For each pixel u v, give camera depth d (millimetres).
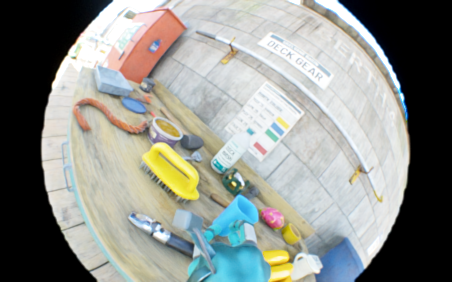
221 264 81
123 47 518
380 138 379
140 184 215
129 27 533
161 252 136
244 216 218
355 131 464
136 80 695
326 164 537
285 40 535
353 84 432
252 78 625
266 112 615
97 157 162
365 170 400
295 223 547
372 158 417
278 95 589
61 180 304
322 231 539
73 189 189
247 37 605
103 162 170
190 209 265
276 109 599
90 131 175
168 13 424
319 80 509
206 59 694
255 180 602
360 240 398
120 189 168
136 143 293
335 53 440
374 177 407
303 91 498
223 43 653
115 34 2351
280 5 484
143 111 434
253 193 522
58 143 371
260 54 597
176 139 374
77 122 145
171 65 775
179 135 407
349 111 471
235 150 488
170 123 430
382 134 368
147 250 122
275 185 627
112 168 181
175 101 708
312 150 560
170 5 793
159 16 409
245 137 489
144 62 635
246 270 77
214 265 81
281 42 545
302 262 210
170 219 205
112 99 325
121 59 510
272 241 354
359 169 454
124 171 203
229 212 238
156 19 416
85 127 157
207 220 271
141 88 622
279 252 187
